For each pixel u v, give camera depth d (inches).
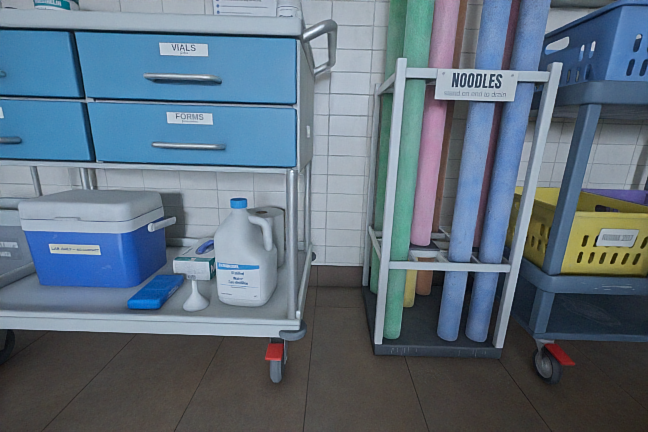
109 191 41.30
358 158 48.74
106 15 23.73
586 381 34.65
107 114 25.82
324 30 26.06
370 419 29.23
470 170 32.86
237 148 26.47
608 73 28.02
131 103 25.65
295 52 24.49
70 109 25.74
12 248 44.11
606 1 41.01
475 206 33.80
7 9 23.73
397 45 39.65
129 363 35.25
